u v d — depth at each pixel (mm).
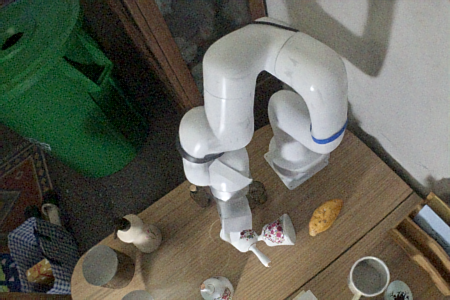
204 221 874
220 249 831
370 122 871
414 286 708
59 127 1417
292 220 836
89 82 1320
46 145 1510
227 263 811
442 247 692
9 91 1122
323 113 507
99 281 744
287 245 808
